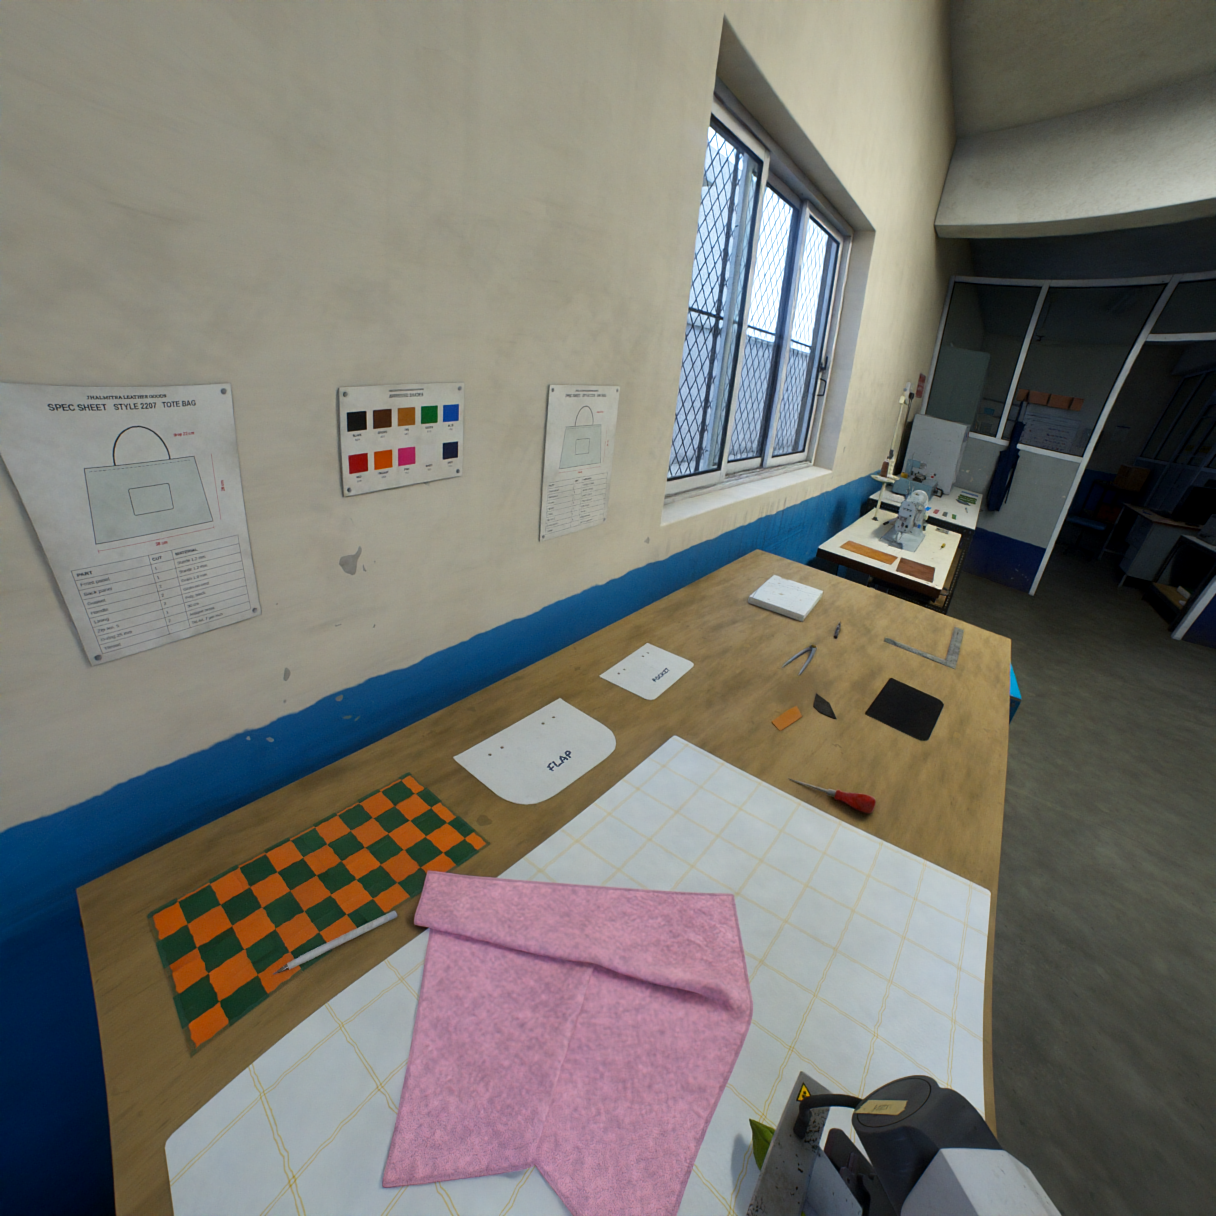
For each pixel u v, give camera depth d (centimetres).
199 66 43.4
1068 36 205.8
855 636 135.0
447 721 90.8
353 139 54.2
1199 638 361.5
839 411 247.8
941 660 126.4
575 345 96.1
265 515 63.3
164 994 44.8
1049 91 235.0
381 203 59.6
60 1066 62.9
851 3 130.6
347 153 54.3
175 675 59.5
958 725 101.3
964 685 116.3
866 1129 25.1
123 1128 37.4
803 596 150.5
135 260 44.1
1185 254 412.4
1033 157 260.8
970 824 76.0
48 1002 59.0
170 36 41.8
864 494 342.1
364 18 51.1
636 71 81.7
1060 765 214.7
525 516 101.9
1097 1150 99.2
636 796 79.5
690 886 65.1
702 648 122.5
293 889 57.1
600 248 91.6
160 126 42.6
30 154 38.4
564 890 62.9
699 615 137.7
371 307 64.4
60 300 41.4
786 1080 43.8
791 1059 45.5
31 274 39.9
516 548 102.9
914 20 169.2
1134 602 447.0
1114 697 275.6
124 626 52.9
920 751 93.1
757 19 101.7
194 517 55.8
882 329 263.3
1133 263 437.7
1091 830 179.0
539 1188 36.1
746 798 80.5
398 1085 40.9
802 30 116.4
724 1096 42.4
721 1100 42.1
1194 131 230.1
